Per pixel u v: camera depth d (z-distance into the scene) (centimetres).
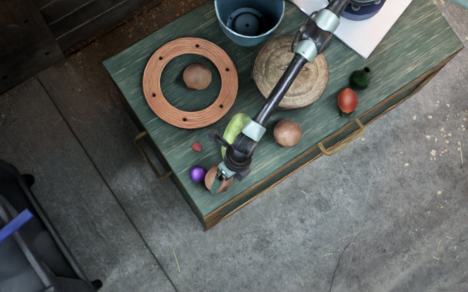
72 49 263.8
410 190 274.2
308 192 268.2
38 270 170.7
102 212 255.9
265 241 262.8
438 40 226.6
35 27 228.3
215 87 213.4
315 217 267.0
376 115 267.3
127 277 253.4
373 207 270.9
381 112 269.0
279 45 204.2
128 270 253.9
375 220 270.2
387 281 267.1
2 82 249.2
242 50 216.5
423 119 279.8
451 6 289.5
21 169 254.2
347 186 270.8
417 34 225.9
